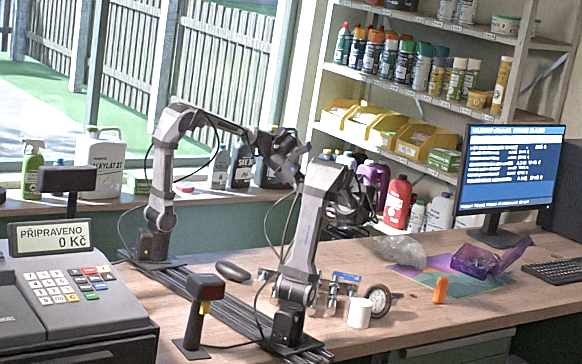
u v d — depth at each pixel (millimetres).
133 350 1900
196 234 4224
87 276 1986
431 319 2508
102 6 4011
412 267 2897
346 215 2344
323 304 2482
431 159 3996
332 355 2142
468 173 3148
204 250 4279
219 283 2009
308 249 2110
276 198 4410
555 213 3528
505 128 3214
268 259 2767
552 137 3391
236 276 2520
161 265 2507
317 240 2126
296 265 2123
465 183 3151
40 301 1861
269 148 2643
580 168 3433
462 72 3871
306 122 4737
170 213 2486
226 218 4301
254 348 2159
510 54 4056
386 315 2485
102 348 1852
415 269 2883
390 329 2396
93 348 1839
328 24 4468
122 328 1899
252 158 4400
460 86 3888
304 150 2635
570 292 2910
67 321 1835
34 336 1779
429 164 4006
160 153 2438
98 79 4103
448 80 4018
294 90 4698
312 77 4672
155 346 1948
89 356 1822
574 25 3779
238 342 2177
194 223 4198
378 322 2429
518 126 3256
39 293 1882
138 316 1919
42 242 2018
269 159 2664
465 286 2803
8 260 1964
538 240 3431
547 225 3558
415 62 4183
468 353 2637
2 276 1894
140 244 2499
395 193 4178
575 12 3789
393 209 4192
